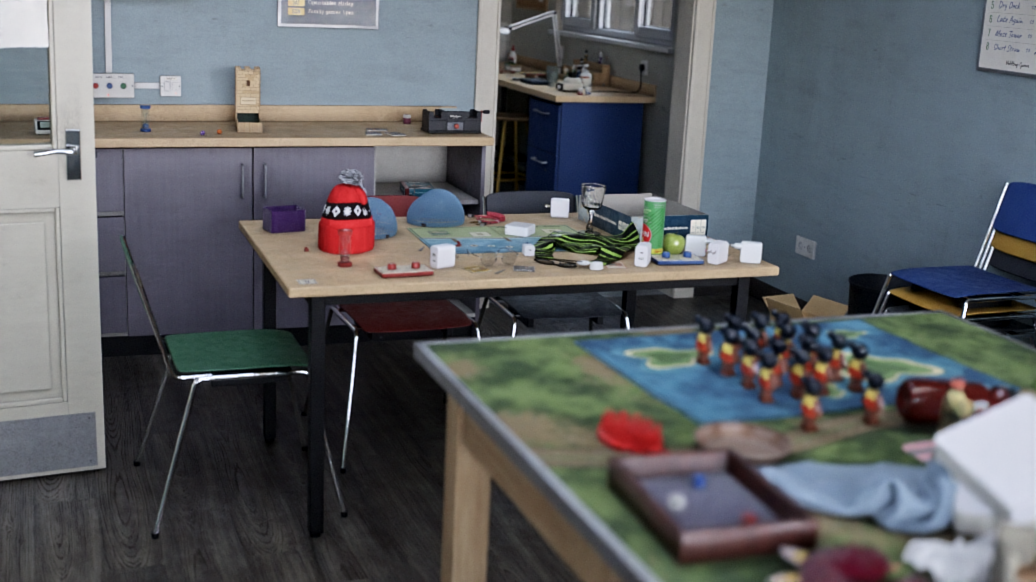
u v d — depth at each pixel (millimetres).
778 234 6251
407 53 5602
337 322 5241
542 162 7433
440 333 5495
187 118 5304
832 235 5818
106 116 5184
